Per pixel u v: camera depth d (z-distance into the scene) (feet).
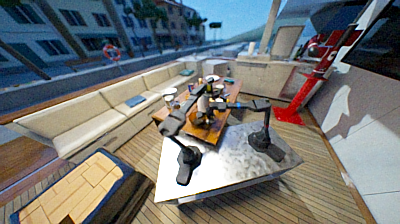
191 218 2.711
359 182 2.968
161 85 7.115
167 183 1.930
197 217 2.724
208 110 2.138
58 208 1.903
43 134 3.243
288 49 6.655
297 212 2.670
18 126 3.018
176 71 8.532
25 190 3.328
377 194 2.530
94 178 2.357
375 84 3.286
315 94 6.293
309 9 10.015
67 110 3.544
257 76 6.976
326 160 3.757
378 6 3.817
